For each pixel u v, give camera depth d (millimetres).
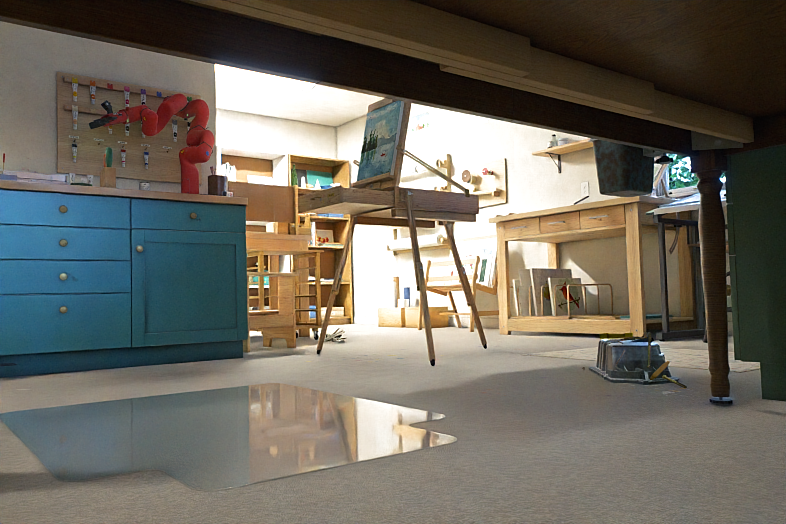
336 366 2995
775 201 1814
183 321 3338
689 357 2993
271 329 4360
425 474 1142
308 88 6501
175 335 3303
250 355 3725
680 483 1054
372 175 3390
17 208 2923
